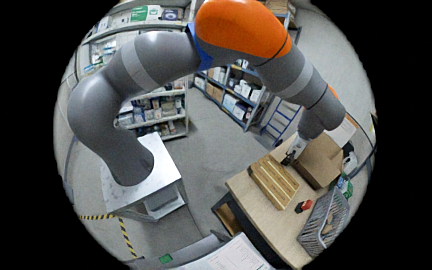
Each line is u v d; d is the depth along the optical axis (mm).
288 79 182
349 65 512
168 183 413
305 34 877
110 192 301
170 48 158
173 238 659
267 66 167
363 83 381
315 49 880
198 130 1847
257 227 271
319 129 268
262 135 2064
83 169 779
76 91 109
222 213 784
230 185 375
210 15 102
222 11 94
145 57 139
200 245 536
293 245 192
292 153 365
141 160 385
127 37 1587
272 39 120
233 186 374
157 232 662
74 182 554
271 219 285
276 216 293
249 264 179
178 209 883
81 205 421
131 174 341
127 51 125
